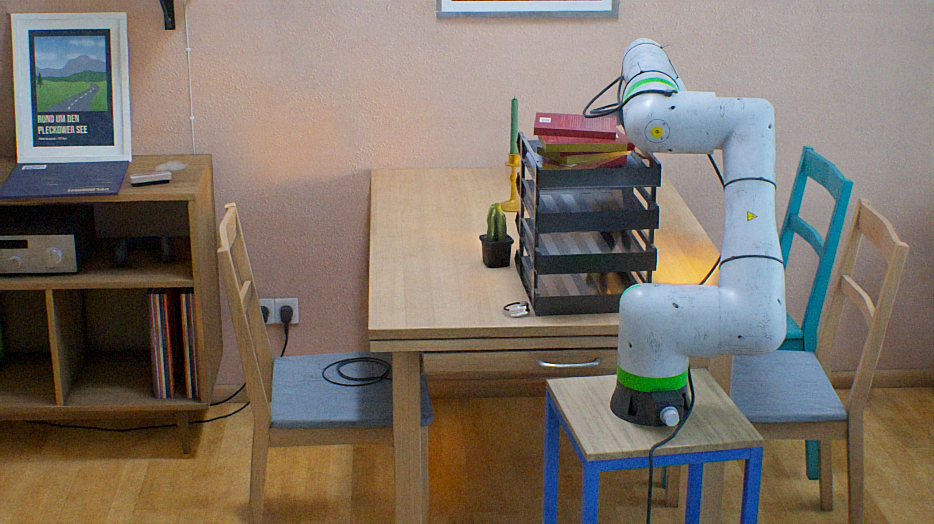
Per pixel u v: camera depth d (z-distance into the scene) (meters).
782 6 4.039
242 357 3.161
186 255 3.976
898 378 4.439
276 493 3.804
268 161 4.108
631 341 2.619
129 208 4.132
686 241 3.490
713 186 4.207
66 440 4.095
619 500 3.771
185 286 3.786
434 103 4.078
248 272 3.444
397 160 4.128
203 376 3.871
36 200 3.681
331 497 3.785
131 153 4.078
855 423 3.265
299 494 3.800
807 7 4.044
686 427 2.637
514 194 3.734
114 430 4.149
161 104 4.035
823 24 4.063
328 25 3.987
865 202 3.433
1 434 4.129
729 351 2.616
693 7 4.026
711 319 2.581
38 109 3.955
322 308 4.267
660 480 3.877
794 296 4.339
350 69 4.032
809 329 3.725
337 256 4.215
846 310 4.364
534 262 3.016
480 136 4.118
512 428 4.180
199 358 3.853
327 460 3.986
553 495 2.904
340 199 4.158
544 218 2.949
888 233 3.222
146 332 4.231
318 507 3.734
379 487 3.838
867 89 4.134
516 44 4.034
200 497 3.782
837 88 4.128
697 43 4.062
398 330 2.955
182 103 4.038
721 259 2.677
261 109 4.056
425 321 2.989
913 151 4.205
